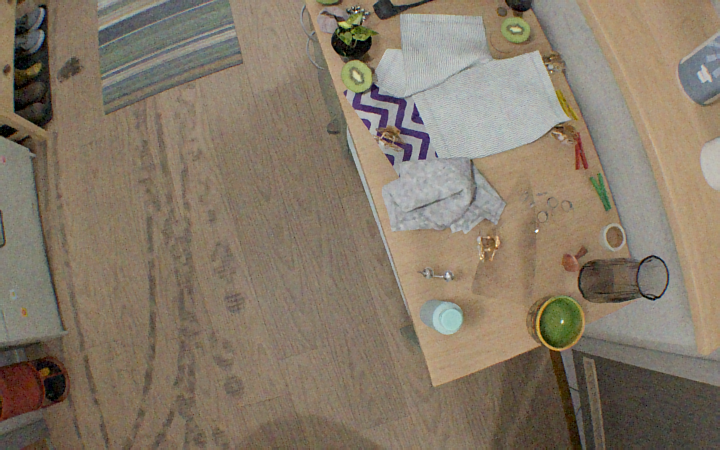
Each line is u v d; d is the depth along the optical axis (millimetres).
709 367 623
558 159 846
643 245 795
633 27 412
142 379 1660
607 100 772
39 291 1532
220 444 1634
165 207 1729
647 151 412
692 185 394
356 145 849
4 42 1458
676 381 971
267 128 1759
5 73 1459
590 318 814
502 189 840
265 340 1677
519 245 829
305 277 1701
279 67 1786
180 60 1789
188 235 1718
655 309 797
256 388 1659
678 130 400
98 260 1708
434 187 781
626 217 833
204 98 1774
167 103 1774
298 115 1764
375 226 1719
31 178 1663
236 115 1765
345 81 832
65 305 1689
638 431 1187
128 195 1735
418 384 1659
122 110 1773
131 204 1731
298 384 1661
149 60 1791
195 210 1727
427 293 821
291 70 1784
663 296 760
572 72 857
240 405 1652
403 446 1634
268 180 1738
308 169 1742
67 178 1744
